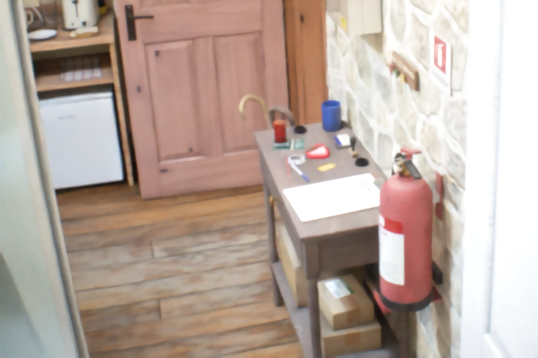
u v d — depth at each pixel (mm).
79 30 4012
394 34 2426
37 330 1369
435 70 2111
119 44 4547
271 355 2974
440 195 2182
